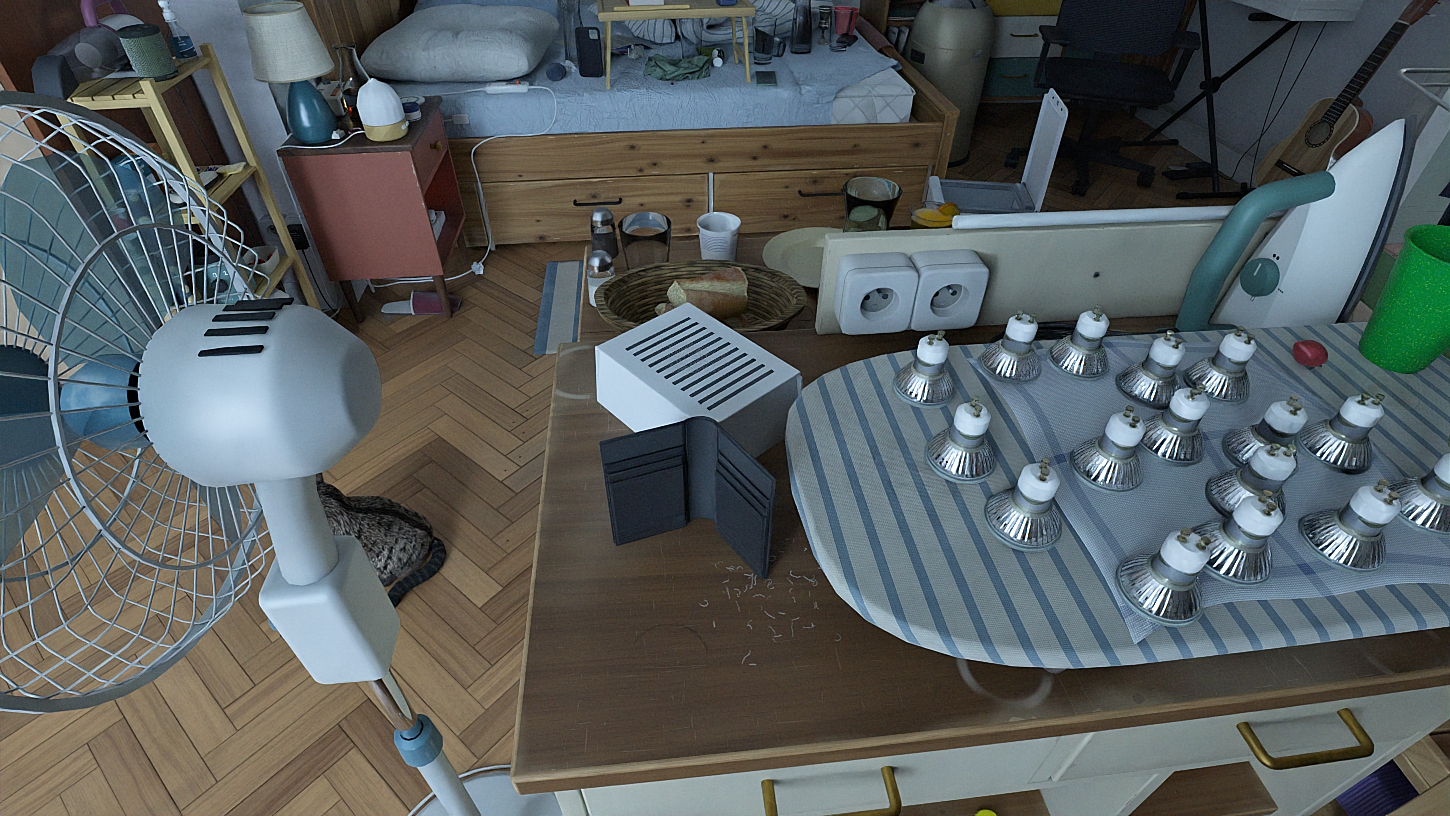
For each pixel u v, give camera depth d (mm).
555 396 692
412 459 1814
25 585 1513
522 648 1415
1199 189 3096
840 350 751
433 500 1710
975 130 3613
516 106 2327
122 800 1187
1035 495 430
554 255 2613
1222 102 3228
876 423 534
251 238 2101
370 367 475
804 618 508
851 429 529
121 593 1501
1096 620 407
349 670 624
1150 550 444
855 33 2954
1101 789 711
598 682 470
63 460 353
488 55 2319
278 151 1878
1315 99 2764
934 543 449
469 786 1191
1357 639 493
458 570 1556
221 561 1568
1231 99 3176
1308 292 667
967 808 820
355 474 1773
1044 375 578
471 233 2568
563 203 2531
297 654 603
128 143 442
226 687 1345
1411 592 420
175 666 1376
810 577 534
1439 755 671
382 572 1490
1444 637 494
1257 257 705
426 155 2068
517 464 1803
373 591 624
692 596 521
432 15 2546
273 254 1835
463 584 1529
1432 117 2341
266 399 410
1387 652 485
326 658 609
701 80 2449
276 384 412
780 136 2450
